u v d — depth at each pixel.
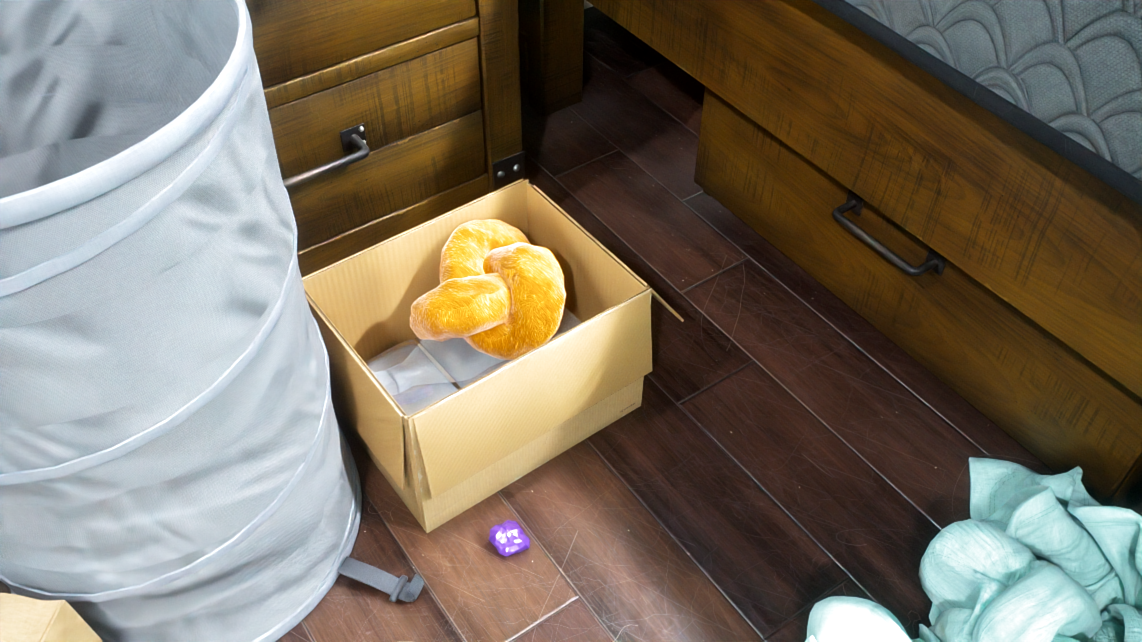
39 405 0.737
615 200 1.552
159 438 0.797
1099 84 0.793
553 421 1.138
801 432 1.252
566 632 1.070
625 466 1.215
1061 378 1.110
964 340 1.207
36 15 0.892
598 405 1.213
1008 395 1.185
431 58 1.234
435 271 1.258
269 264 0.824
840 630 0.905
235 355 0.813
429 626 1.073
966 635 0.943
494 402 1.063
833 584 1.110
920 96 1.037
